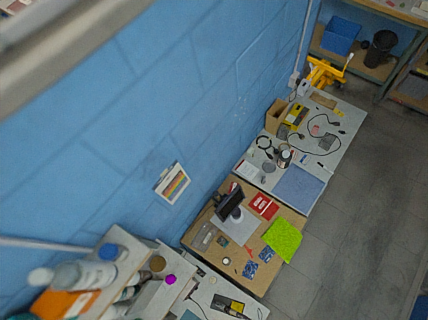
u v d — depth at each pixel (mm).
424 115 2595
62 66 356
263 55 940
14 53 339
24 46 344
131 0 391
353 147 2447
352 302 1934
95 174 527
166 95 588
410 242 2110
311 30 1295
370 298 1946
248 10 698
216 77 736
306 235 2122
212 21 591
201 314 1190
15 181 397
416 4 1885
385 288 1973
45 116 382
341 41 2520
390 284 1986
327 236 2121
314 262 2041
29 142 383
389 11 1895
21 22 335
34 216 459
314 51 2674
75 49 359
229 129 1049
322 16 2767
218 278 1250
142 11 415
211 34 612
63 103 394
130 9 396
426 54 2226
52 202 474
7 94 322
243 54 802
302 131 1493
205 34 593
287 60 1219
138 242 649
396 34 2369
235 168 1391
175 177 854
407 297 1953
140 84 503
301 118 1467
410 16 1852
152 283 813
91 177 522
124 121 518
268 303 1925
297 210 1312
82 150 468
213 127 904
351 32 2625
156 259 905
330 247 2087
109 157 537
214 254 1215
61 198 486
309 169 1400
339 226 2154
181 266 933
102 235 670
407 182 2315
